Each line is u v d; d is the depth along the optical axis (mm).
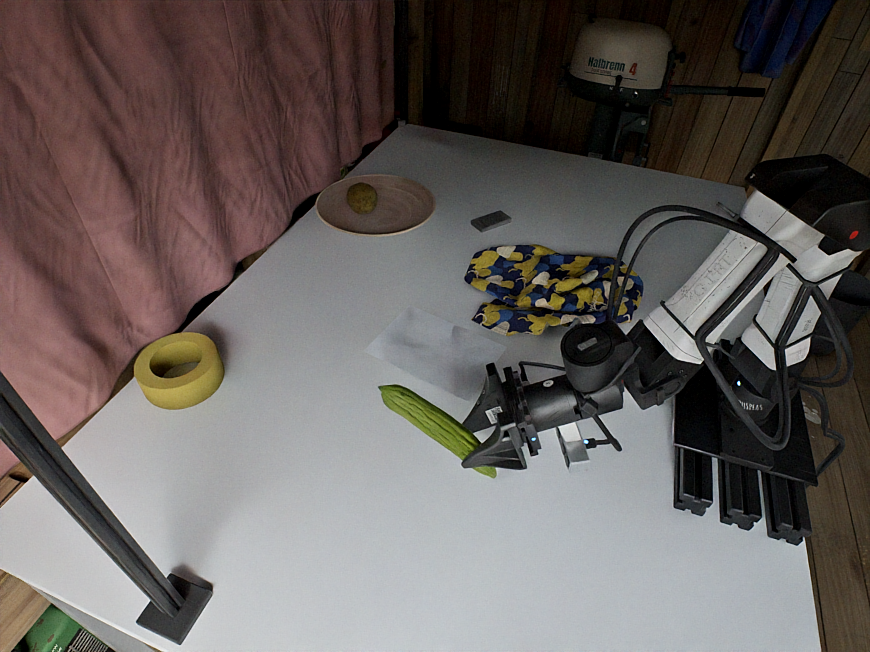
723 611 622
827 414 740
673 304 569
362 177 1307
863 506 1668
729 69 2260
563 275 1049
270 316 974
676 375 577
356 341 935
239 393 838
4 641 794
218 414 806
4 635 801
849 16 1999
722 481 737
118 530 462
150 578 530
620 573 652
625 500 727
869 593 1463
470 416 662
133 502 694
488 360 914
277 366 884
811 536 1587
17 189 621
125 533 471
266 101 1011
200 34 826
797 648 593
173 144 824
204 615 596
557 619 610
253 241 1103
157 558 641
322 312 988
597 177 1441
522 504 717
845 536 1590
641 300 1054
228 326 950
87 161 696
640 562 664
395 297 1029
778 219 488
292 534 673
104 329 806
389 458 762
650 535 691
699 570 658
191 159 864
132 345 879
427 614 609
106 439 763
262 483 724
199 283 984
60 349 716
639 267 1137
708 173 2569
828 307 554
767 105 2295
